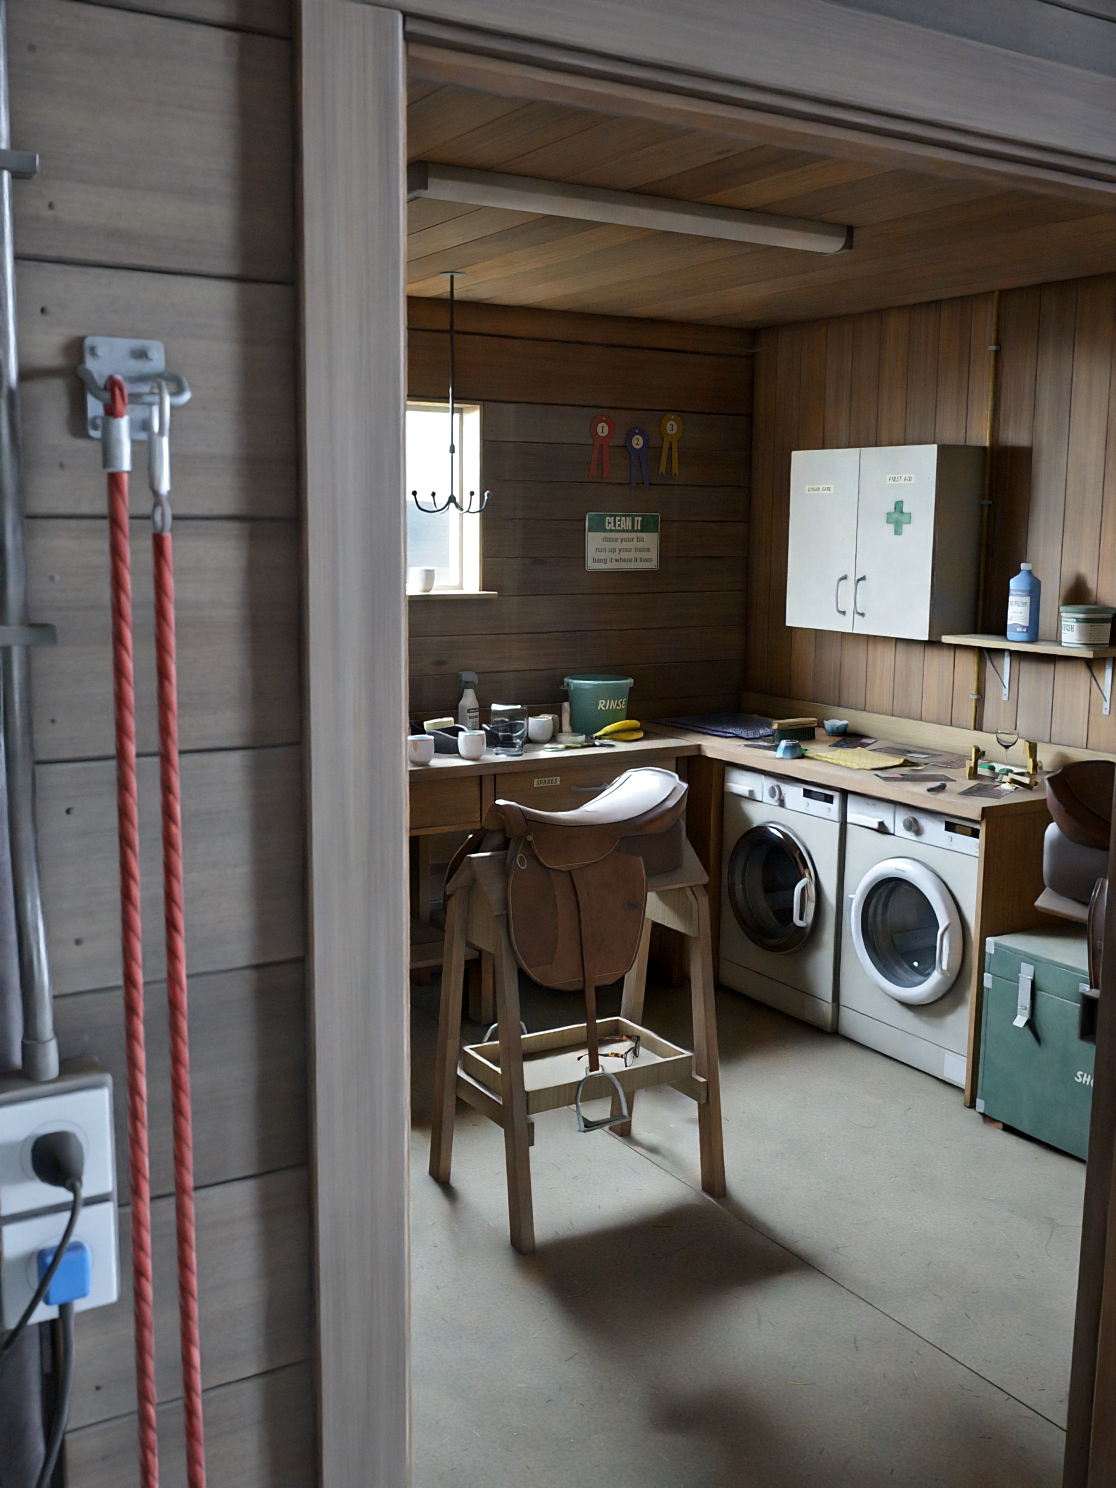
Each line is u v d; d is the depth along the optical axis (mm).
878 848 4562
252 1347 1268
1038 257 4126
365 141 1156
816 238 3675
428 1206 3586
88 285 1079
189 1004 1197
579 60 1265
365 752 1228
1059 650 4363
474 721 5197
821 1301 3165
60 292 1070
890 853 4518
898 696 5247
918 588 4813
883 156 1521
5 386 1035
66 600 1102
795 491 5299
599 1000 5139
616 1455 2634
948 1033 4360
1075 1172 3807
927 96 1455
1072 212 3522
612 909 3452
